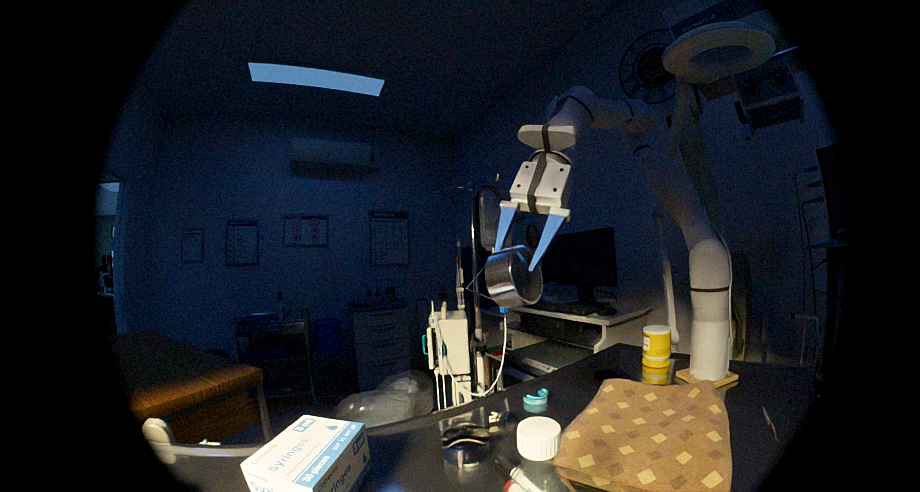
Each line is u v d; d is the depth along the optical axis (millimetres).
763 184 865
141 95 1247
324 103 2414
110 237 3543
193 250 1977
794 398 290
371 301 2502
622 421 402
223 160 2174
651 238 1383
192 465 236
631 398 469
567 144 384
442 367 739
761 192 876
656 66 1235
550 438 162
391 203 3071
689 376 522
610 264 1322
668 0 1085
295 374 2375
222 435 515
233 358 2081
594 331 1361
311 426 330
